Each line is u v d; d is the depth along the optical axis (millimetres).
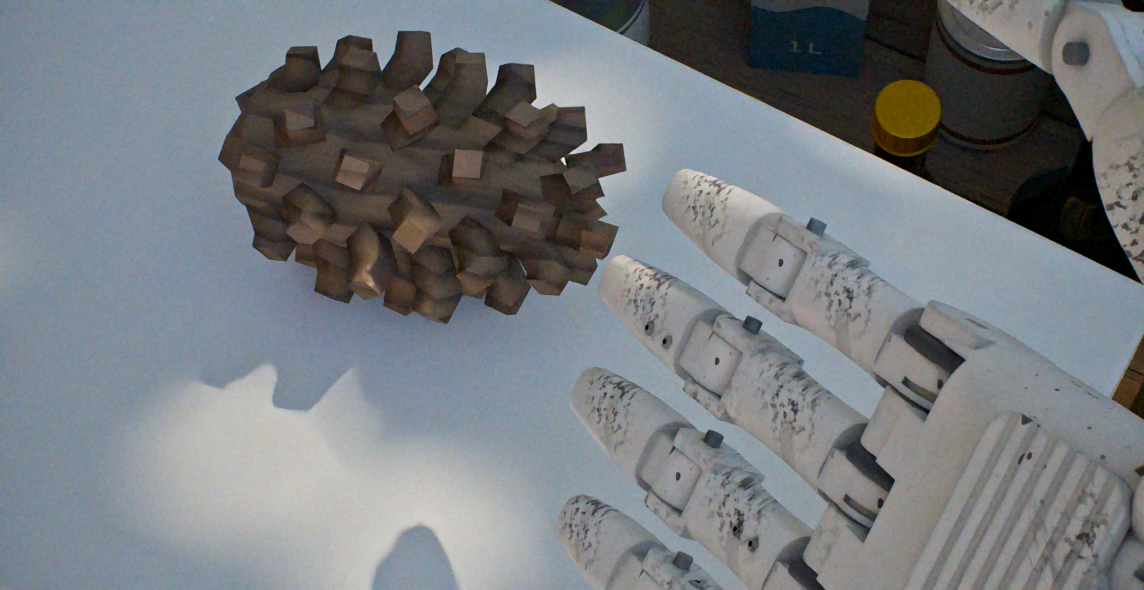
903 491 314
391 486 482
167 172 518
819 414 344
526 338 496
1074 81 285
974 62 1227
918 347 325
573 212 471
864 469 327
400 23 532
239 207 513
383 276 462
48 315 503
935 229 502
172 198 515
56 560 478
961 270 498
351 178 448
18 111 526
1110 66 279
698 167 512
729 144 514
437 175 463
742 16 1363
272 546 478
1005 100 1257
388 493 482
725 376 368
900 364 331
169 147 520
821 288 351
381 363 495
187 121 523
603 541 380
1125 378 1044
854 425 338
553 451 484
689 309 379
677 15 1365
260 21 534
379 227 467
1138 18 284
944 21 1227
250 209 473
